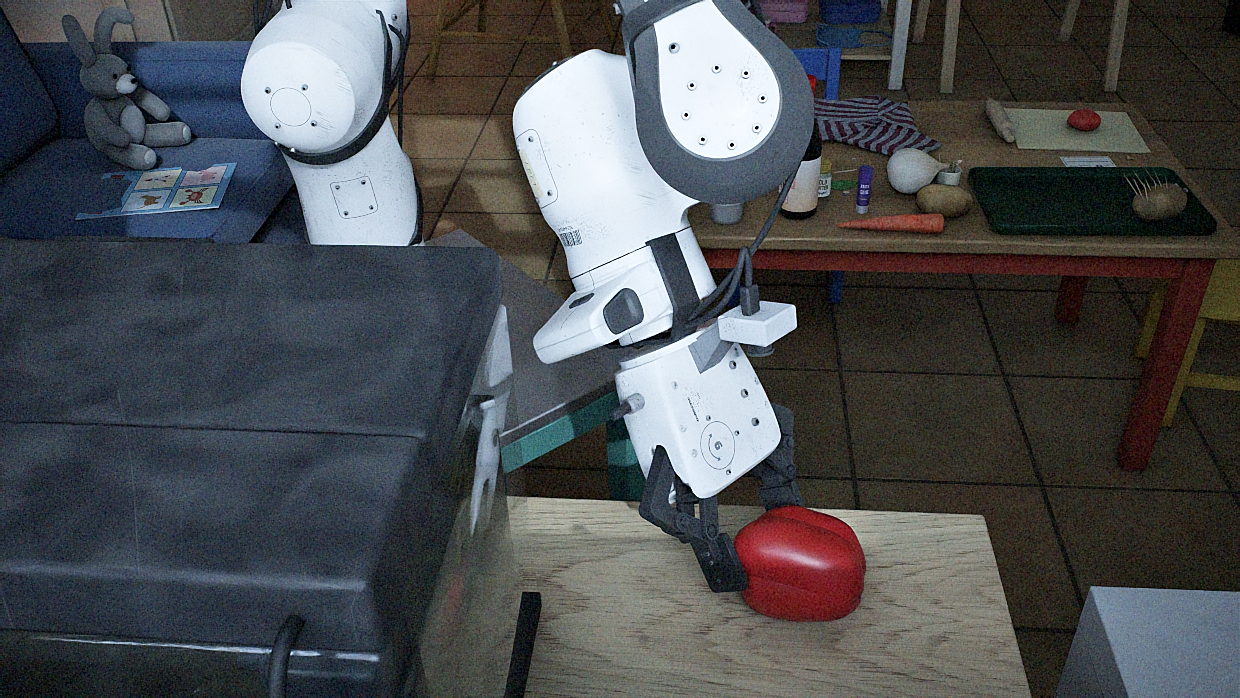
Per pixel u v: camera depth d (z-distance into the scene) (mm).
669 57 581
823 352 2320
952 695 669
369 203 974
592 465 2037
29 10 3512
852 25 3753
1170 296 1783
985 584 744
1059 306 2374
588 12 3789
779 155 586
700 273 689
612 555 778
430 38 4125
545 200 687
